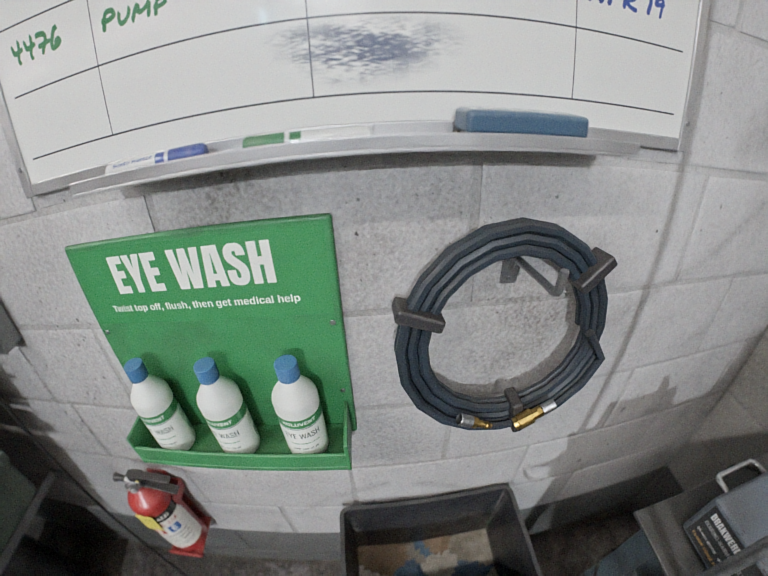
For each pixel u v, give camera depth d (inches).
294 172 14.83
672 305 20.03
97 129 12.35
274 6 10.75
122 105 12.00
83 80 11.15
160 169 11.01
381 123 13.26
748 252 18.05
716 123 13.48
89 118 12.04
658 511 15.23
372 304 18.47
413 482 28.77
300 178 14.93
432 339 19.93
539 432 26.13
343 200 15.55
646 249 17.55
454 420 19.28
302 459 19.18
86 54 10.61
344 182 15.13
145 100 12.04
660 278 18.74
